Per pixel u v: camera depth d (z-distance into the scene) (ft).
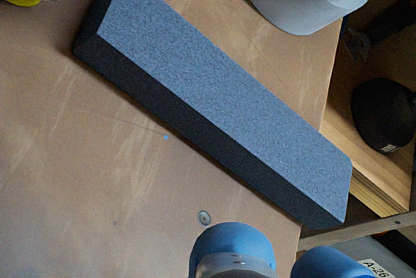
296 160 1.400
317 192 1.415
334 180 1.465
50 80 1.163
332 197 1.443
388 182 3.867
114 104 1.239
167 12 1.276
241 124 1.321
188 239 1.260
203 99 1.271
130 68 1.200
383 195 3.845
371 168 3.799
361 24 4.181
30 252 1.047
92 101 1.208
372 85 3.813
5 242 1.026
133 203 1.201
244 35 1.547
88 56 1.203
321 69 1.710
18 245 1.038
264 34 1.597
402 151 4.062
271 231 1.415
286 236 1.441
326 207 1.419
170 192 1.265
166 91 1.228
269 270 0.427
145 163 1.246
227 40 1.502
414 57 4.496
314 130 1.471
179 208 1.268
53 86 1.163
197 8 1.467
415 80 4.416
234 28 1.530
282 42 1.635
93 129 1.191
